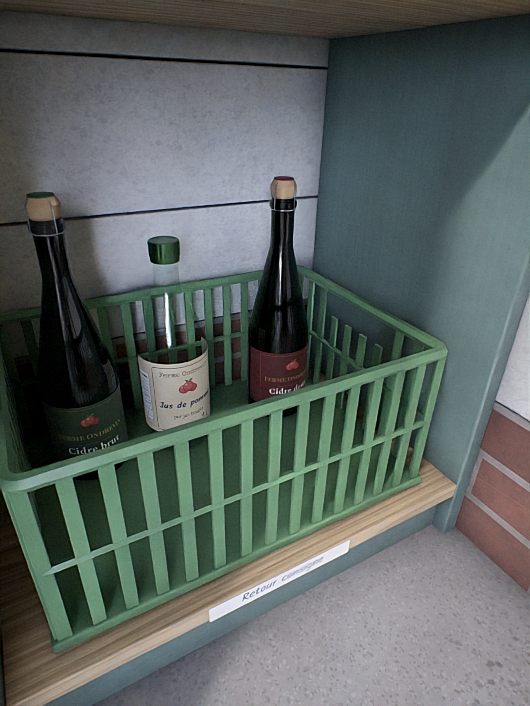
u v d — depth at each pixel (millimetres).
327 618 537
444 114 494
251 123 624
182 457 381
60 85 503
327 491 564
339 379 438
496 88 439
